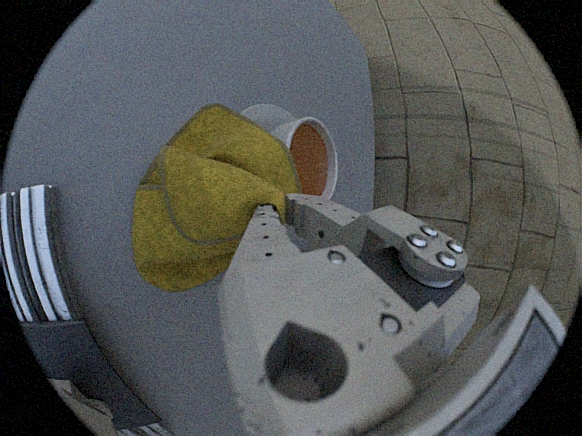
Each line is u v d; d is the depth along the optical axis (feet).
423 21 1.294
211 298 0.583
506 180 1.227
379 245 0.221
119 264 0.335
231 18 0.424
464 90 1.369
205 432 0.462
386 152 2.294
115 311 0.308
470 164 1.571
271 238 0.202
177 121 0.423
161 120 0.384
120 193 0.331
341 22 1.155
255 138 0.447
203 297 0.557
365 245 0.199
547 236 0.696
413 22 1.422
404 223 0.171
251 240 0.197
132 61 0.243
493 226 1.418
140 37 0.218
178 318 0.478
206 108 0.475
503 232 1.309
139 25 0.186
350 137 1.355
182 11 0.267
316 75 0.918
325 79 0.999
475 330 1.462
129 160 0.337
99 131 0.246
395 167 2.244
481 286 1.507
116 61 0.201
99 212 0.285
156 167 0.357
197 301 0.538
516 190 1.124
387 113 2.187
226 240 0.334
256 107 0.568
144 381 0.321
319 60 0.925
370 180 1.863
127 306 0.343
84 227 0.249
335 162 0.692
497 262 1.361
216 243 0.340
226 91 0.524
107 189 0.299
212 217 0.305
